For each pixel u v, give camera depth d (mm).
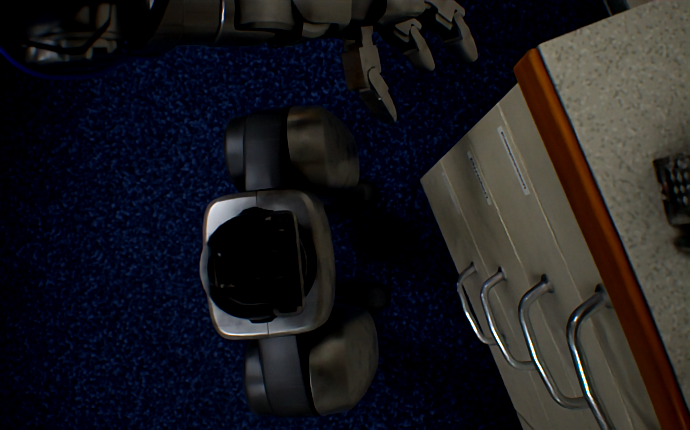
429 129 1256
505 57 1262
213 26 392
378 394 1222
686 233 342
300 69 1270
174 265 1248
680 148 345
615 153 345
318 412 541
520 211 564
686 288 340
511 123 492
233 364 1232
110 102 1273
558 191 448
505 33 1266
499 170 579
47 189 1264
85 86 1277
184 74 1274
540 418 881
